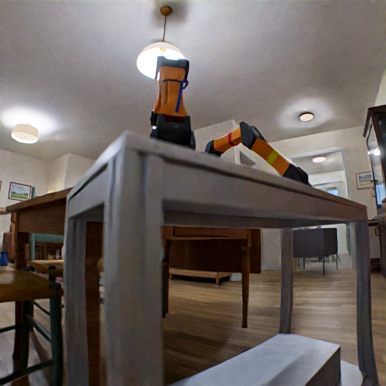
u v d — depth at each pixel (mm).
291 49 2076
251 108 3337
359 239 663
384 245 1889
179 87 518
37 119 3394
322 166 5994
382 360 823
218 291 2578
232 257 1652
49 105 3037
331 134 3865
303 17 1666
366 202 3352
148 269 184
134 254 179
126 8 1636
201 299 2226
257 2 1573
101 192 231
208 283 3090
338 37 1824
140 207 196
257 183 293
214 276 2977
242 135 948
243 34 1946
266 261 4220
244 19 1762
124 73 2531
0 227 4330
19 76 2322
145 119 3689
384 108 1741
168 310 1797
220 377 488
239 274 3265
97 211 302
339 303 1654
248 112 3457
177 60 574
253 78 2633
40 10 1572
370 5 1515
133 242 180
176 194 215
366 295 610
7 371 773
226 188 256
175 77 534
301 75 2476
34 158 5196
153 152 205
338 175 6234
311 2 1523
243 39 2012
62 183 4898
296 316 1514
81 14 1646
